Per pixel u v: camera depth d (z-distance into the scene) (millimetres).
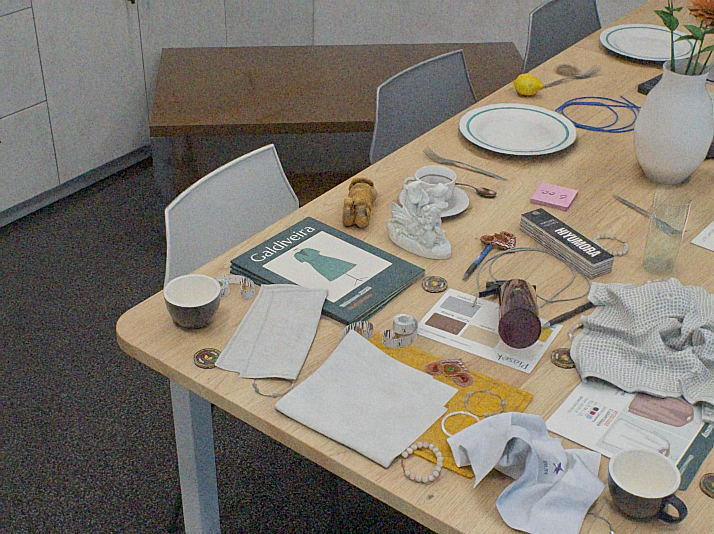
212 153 3498
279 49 3532
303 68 3400
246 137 3602
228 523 2355
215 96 3206
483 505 1412
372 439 1502
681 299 1693
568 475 1396
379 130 2444
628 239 1988
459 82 2639
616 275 1885
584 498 1386
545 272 1889
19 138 3231
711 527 1386
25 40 3120
